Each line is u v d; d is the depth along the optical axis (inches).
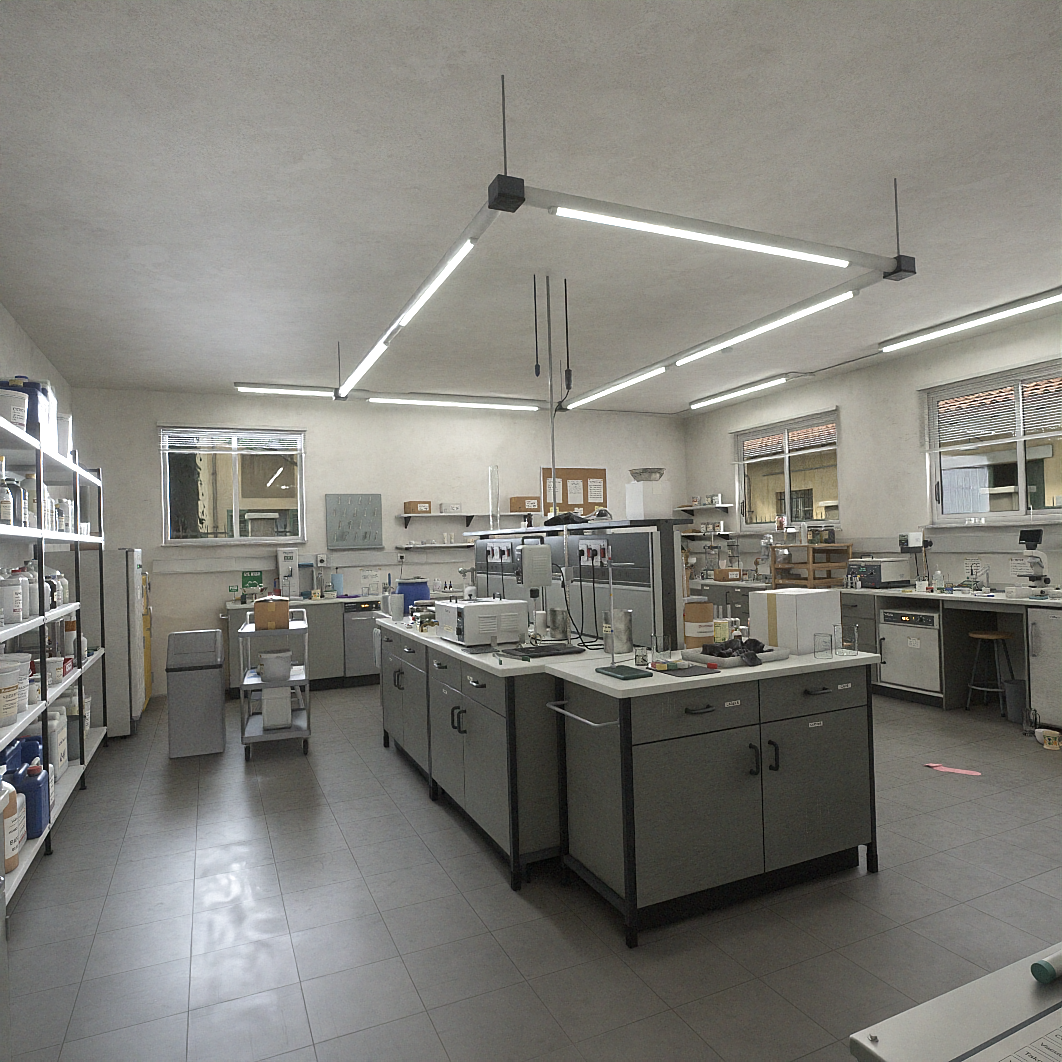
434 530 325.77
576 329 216.47
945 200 138.07
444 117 106.58
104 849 134.99
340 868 124.48
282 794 163.15
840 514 290.39
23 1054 79.28
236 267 160.60
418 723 165.56
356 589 310.69
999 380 232.15
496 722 119.85
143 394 278.65
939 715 214.28
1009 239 157.56
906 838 129.23
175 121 105.12
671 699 100.97
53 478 196.80
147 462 278.66
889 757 176.10
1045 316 216.24
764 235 114.30
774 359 260.72
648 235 150.66
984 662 227.75
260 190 126.46
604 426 363.87
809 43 92.55
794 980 89.01
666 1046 78.11
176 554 282.07
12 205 128.32
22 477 189.29
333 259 158.03
